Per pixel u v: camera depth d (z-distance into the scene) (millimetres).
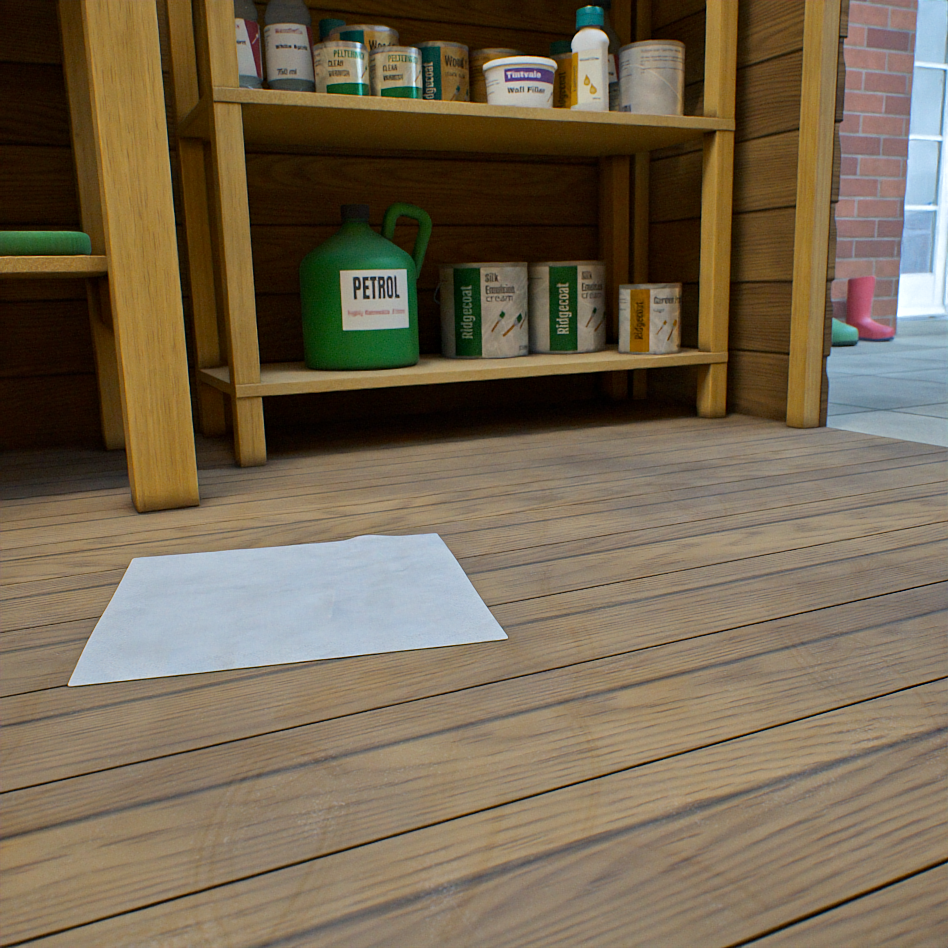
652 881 381
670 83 1491
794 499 1023
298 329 1654
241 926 361
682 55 1500
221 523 981
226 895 379
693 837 411
